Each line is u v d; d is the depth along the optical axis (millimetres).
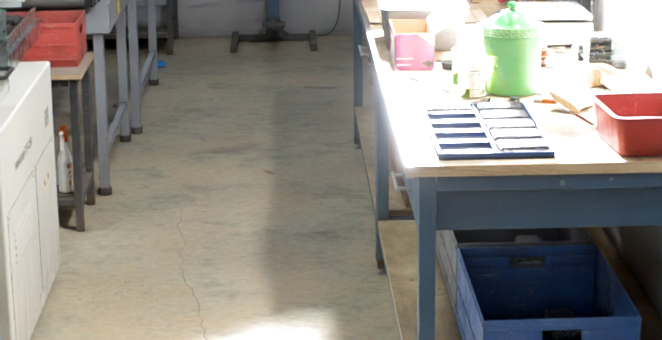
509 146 3877
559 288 4649
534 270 4632
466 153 3853
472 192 3935
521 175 3840
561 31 5195
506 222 3957
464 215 3949
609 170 3825
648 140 3848
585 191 3945
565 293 4653
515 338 4047
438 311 4748
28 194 4954
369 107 7365
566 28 5193
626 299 4202
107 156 6689
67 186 6234
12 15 5852
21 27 5607
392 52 4975
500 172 3817
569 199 3949
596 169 3824
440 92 4586
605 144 3987
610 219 3965
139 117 7757
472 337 4268
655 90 4590
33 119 5094
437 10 5138
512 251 4616
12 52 5306
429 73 4845
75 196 6200
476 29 5565
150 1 8744
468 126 4163
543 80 4734
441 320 4674
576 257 4627
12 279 4626
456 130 4120
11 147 4670
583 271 4639
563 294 4654
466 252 4612
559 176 3844
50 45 6163
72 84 6091
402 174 4225
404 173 4227
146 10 9789
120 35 7493
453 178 3836
